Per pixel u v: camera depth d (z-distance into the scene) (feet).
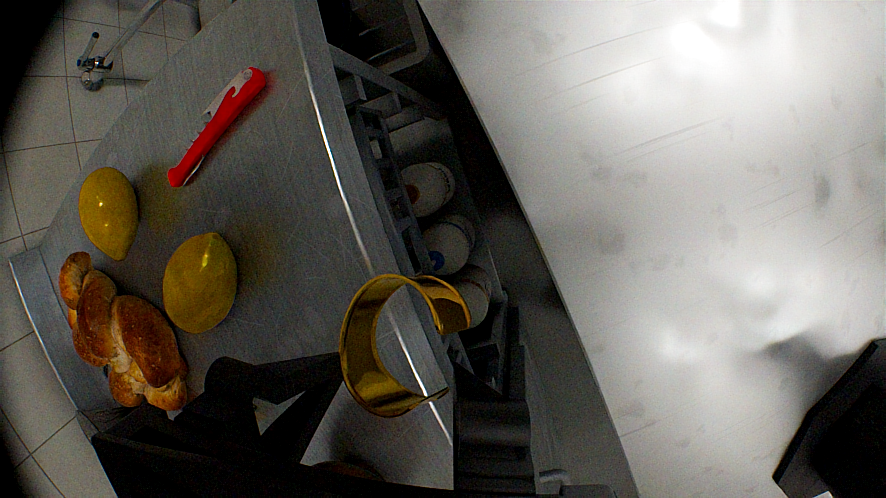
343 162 0.664
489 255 3.268
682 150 0.491
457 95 3.131
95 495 0.772
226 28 0.504
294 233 0.679
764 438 0.707
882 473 0.454
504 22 0.435
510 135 0.499
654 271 0.564
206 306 0.582
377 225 0.774
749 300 0.574
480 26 0.439
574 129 0.492
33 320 0.665
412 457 0.891
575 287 0.579
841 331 0.591
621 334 0.607
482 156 3.342
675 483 0.759
